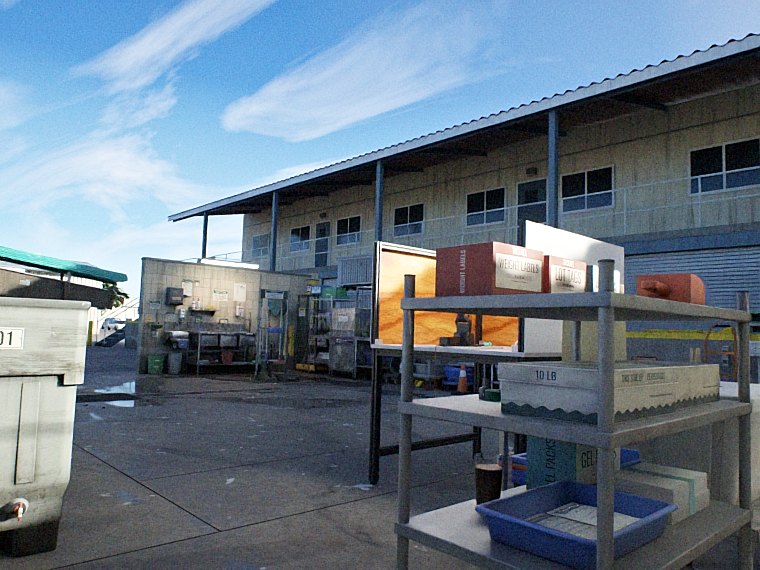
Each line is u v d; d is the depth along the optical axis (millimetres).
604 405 1136
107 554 2480
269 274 13537
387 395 9026
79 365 2540
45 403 2463
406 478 1529
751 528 1725
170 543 2633
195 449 4660
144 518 2961
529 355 3019
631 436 1182
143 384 9525
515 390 1370
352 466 4249
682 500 1614
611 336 1144
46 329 2455
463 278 1504
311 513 3134
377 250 3874
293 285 13984
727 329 7554
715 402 1738
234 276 12918
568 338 2695
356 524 2978
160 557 2470
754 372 7171
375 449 3774
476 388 4575
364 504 3326
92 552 2496
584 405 1235
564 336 2703
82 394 7945
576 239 3394
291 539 2736
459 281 1514
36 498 2440
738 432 1887
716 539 1507
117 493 3380
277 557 2514
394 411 7244
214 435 5284
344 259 16497
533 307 1269
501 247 1458
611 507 1120
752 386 2333
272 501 3329
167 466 4069
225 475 3876
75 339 2529
